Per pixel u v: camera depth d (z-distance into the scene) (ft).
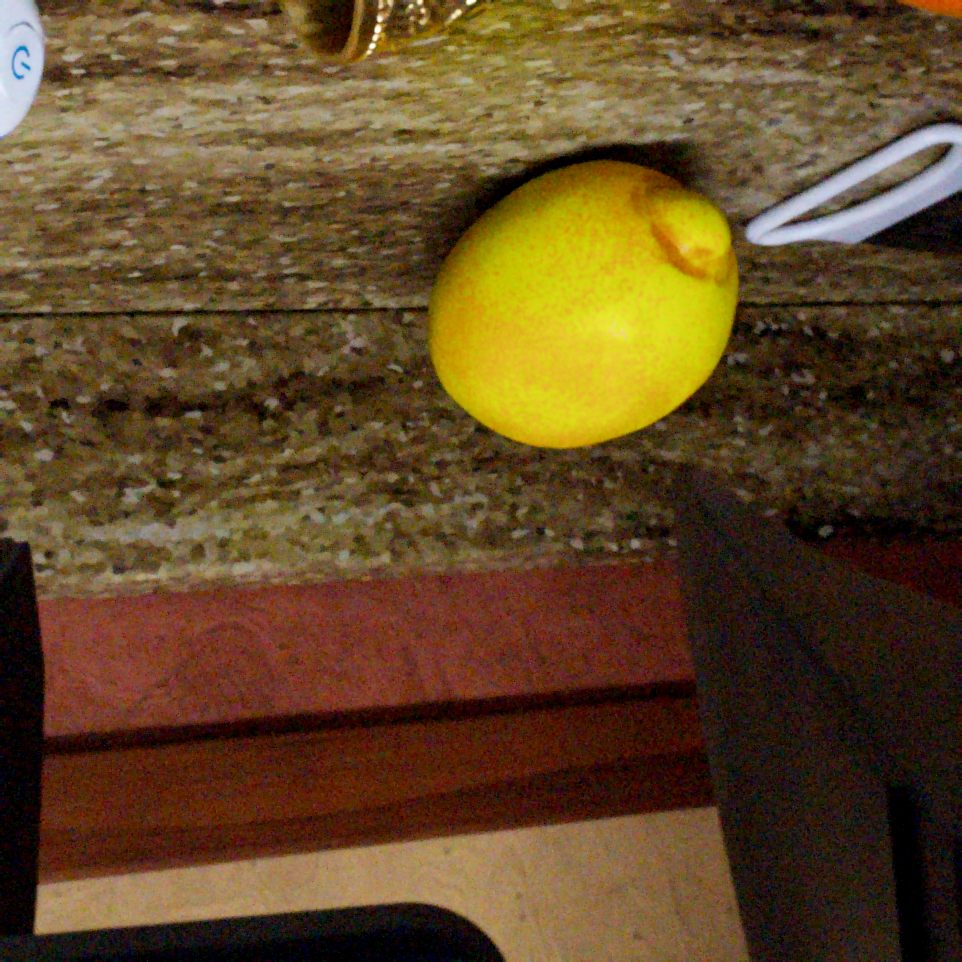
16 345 2.237
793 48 1.998
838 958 0.456
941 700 0.431
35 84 1.598
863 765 0.414
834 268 2.539
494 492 2.367
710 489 0.598
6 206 2.024
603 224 2.029
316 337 2.366
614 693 2.414
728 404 2.524
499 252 2.066
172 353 2.297
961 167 2.279
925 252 2.541
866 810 0.416
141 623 2.252
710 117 2.104
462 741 2.308
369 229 2.212
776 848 0.510
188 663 2.253
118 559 2.183
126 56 1.805
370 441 2.338
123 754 2.173
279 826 2.200
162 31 1.777
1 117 1.572
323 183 2.094
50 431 2.212
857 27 1.980
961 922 0.372
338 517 2.288
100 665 2.219
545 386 2.055
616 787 2.350
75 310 2.277
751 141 2.171
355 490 2.308
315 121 1.971
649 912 2.330
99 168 1.985
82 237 2.115
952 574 2.643
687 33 1.935
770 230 2.370
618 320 2.013
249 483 2.267
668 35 1.933
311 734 2.251
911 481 2.573
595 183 2.062
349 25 1.511
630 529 2.409
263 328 2.347
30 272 2.169
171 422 2.264
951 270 2.612
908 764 0.403
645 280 2.014
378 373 2.375
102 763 2.161
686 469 2.467
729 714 0.554
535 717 2.350
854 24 1.974
